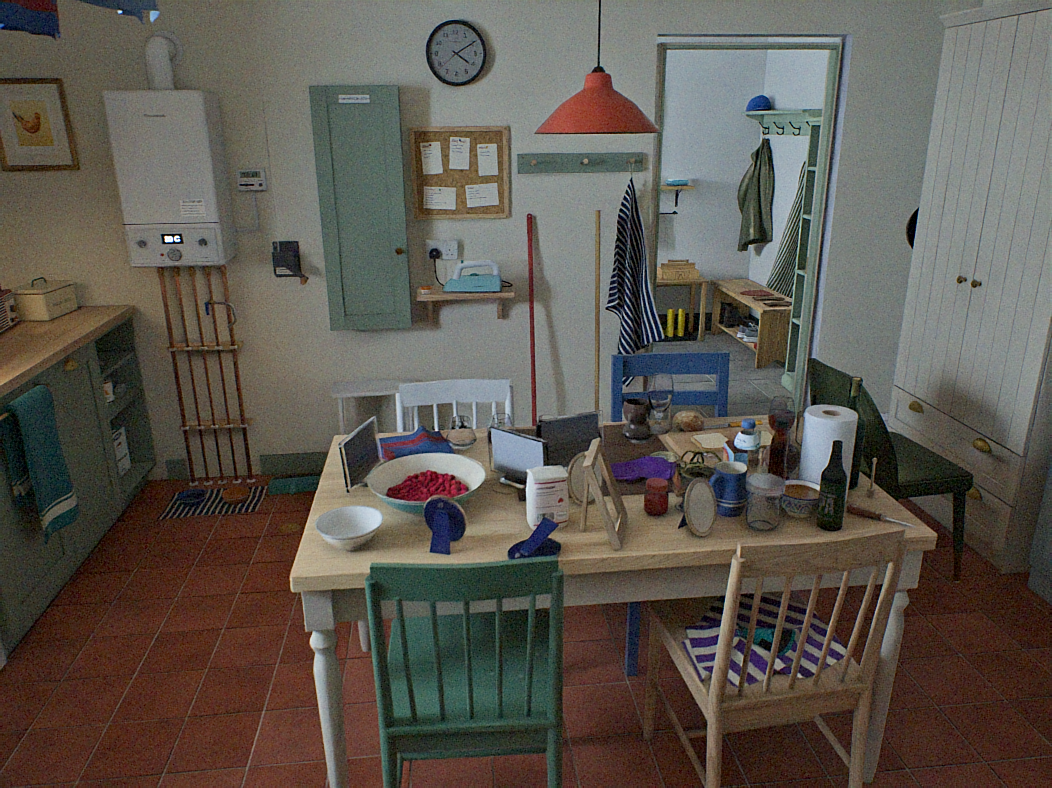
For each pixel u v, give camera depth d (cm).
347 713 245.6
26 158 354.5
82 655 273.7
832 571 168.6
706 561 185.5
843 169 397.0
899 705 246.9
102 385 343.7
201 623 290.8
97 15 340.6
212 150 341.1
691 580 191.4
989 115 310.5
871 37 378.2
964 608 295.6
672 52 616.0
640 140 381.8
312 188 372.5
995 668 263.1
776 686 187.2
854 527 194.1
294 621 291.4
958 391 336.6
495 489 216.0
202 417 401.8
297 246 379.2
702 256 670.3
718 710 181.9
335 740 193.2
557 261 396.1
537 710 180.2
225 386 398.0
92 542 342.1
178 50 347.0
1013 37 295.9
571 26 362.4
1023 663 265.4
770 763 225.0
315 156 353.9
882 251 413.0
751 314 677.9
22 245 366.7
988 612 293.0
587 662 267.9
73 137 353.8
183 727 241.1
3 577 261.5
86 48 344.1
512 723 176.7
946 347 343.4
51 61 344.3
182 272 378.2
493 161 376.1
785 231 560.9
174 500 385.9
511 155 377.5
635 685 256.7
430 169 373.9
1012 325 303.1
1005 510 311.3
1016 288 300.1
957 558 309.2
